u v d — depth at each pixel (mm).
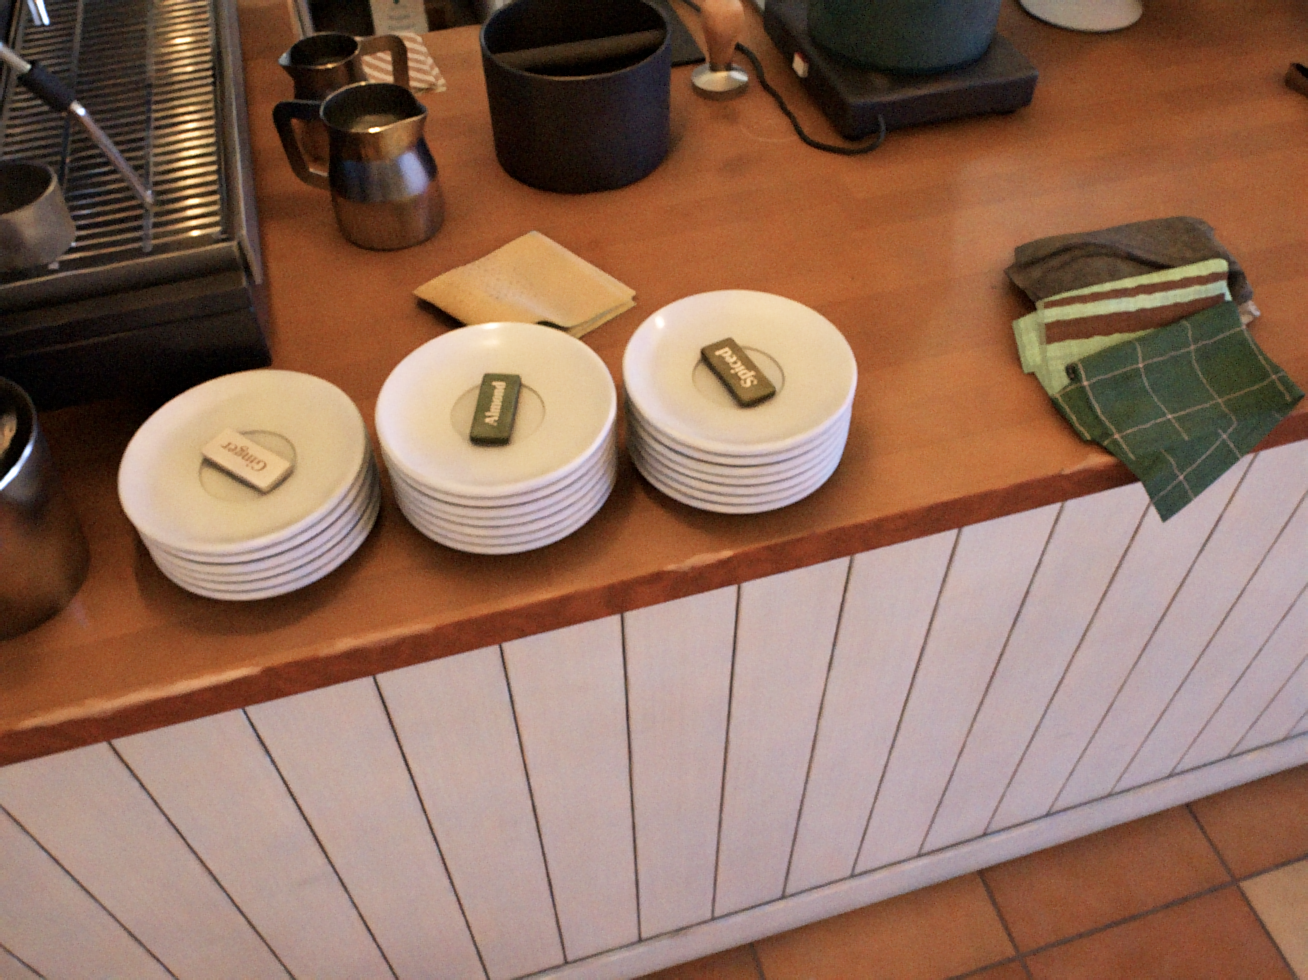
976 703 1154
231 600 723
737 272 939
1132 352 815
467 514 693
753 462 706
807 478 737
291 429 740
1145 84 1136
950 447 805
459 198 1014
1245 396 822
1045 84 1137
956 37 1027
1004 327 890
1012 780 1350
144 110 850
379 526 762
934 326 891
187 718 704
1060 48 1186
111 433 823
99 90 867
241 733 819
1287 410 819
